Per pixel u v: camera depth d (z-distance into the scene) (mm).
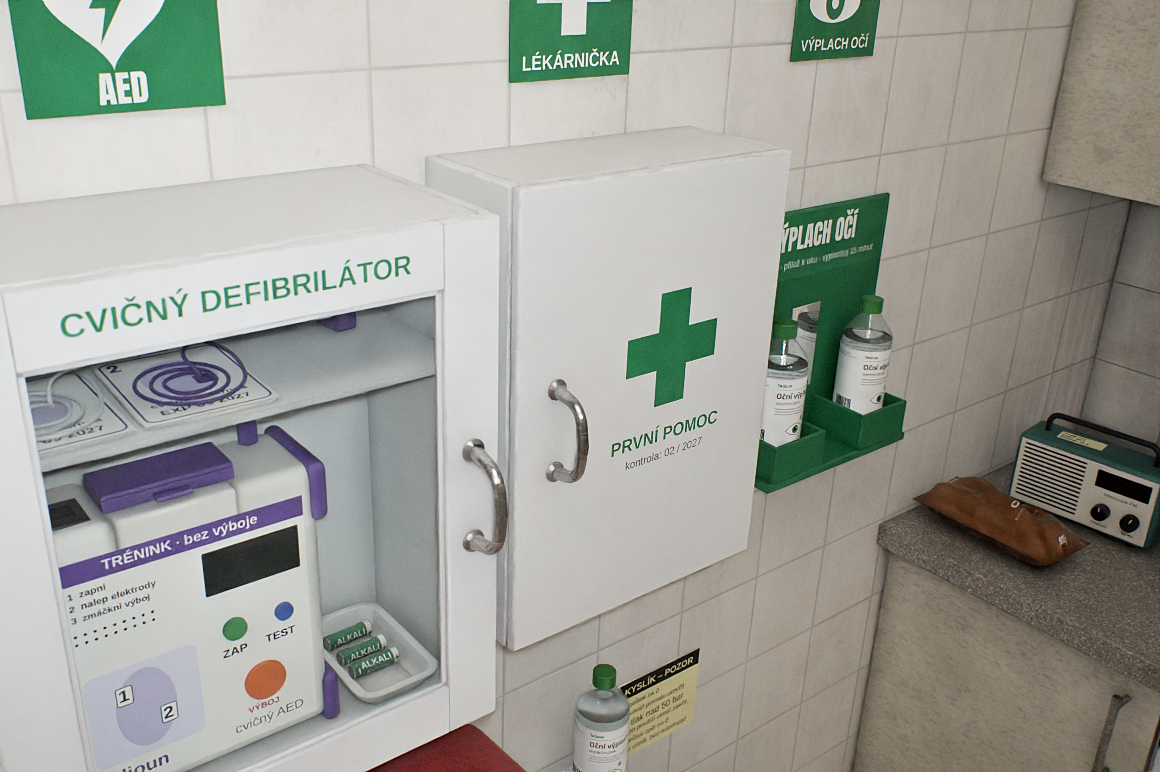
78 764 764
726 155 1069
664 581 1209
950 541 1712
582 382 1029
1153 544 1723
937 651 1773
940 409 1769
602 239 985
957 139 1548
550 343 988
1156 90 1548
